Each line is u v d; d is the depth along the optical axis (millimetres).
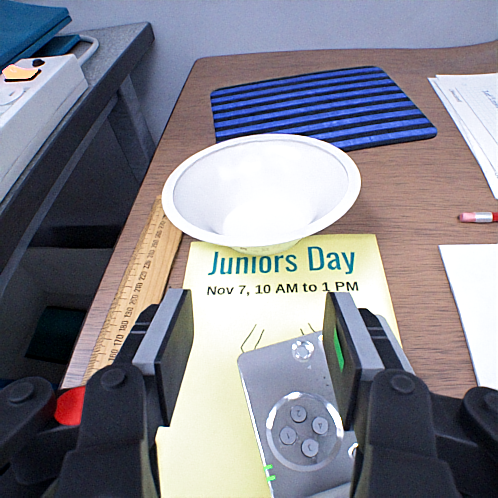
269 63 445
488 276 217
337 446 156
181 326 100
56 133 278
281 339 209
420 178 283
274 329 214
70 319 786
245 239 184
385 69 407
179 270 251
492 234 240
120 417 63
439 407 71
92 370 207
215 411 187
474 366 184
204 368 203
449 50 429
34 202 251
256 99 386
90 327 229
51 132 277
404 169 292
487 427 60
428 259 234
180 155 339
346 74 403
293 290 229
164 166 330
